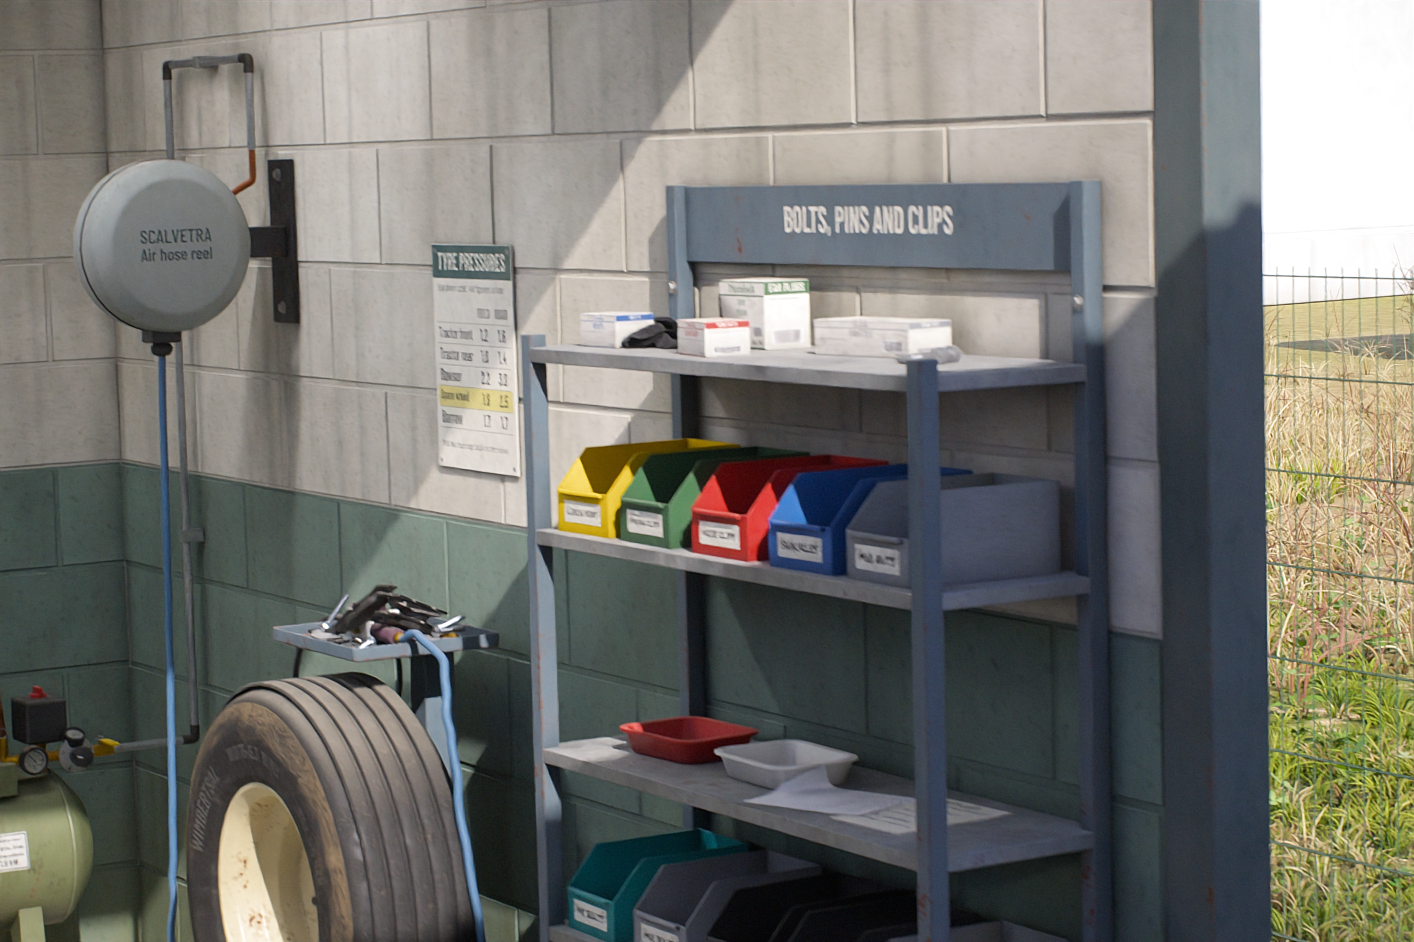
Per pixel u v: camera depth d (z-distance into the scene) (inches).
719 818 208.63
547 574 202.18
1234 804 168.26
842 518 176.05
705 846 207.39
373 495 247.78
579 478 201.40
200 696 279.13
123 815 292.98
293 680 226.60
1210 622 166.72
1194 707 168.13
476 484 233.51
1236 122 165.37
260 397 264.09
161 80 276.58
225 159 266.57
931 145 184.00
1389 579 266.19
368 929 214.36
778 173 197.46
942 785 168.46
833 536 175.81
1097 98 171.22
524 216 224.63
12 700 272.23
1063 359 175.26
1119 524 172.25
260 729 223.73
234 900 233.10
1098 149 171.49
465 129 230.96
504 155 226.43
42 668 288.18
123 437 289.65
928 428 166.54
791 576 177.52
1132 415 170.70
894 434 189.07
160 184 249.01
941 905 168.92
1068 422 175.30
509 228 226.56
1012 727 181.53
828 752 191.03
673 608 211.55
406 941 215.09
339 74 247.47
